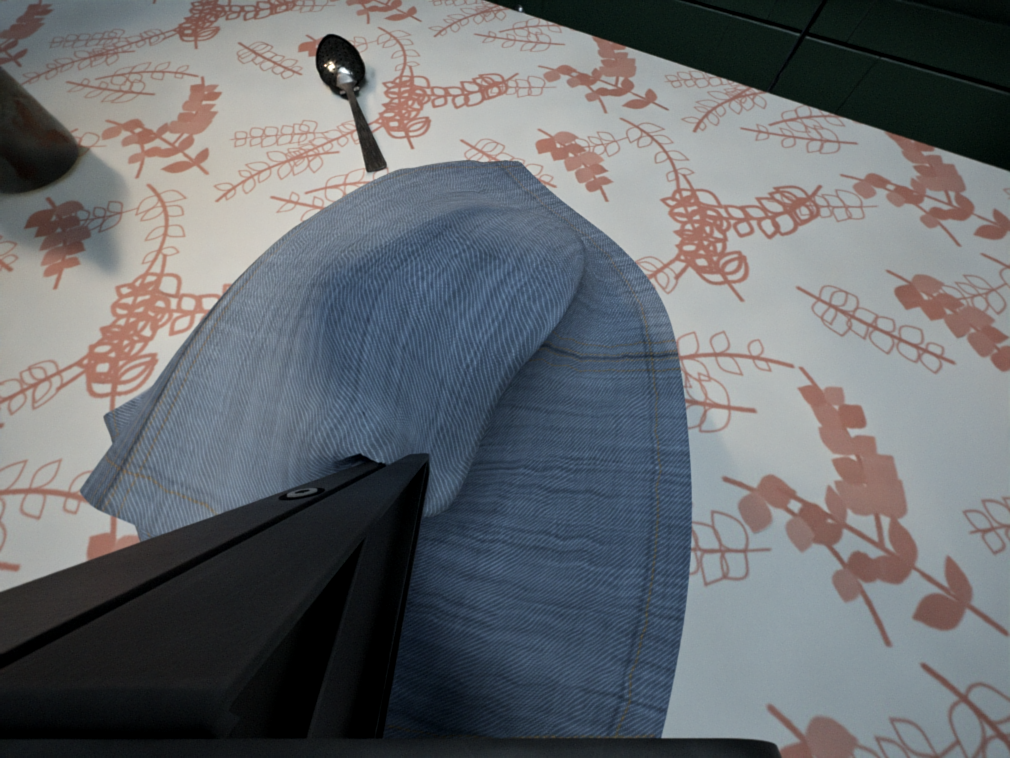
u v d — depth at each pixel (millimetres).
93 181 275
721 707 148
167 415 152
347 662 67
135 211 262
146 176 277
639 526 174
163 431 150
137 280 237
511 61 337
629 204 263
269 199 266
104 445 193
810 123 299
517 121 302
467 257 126
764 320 223
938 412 199
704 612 162
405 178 217
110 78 329
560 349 198
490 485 168
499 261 125
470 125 300
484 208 174
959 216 257
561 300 119
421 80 326
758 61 415
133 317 226
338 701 64
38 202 266
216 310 165
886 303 227
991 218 256
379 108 310
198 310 227
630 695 148
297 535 51
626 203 263
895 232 251
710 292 231
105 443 194
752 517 177
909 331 219
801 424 196
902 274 236
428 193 205
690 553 169
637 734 143
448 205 183
